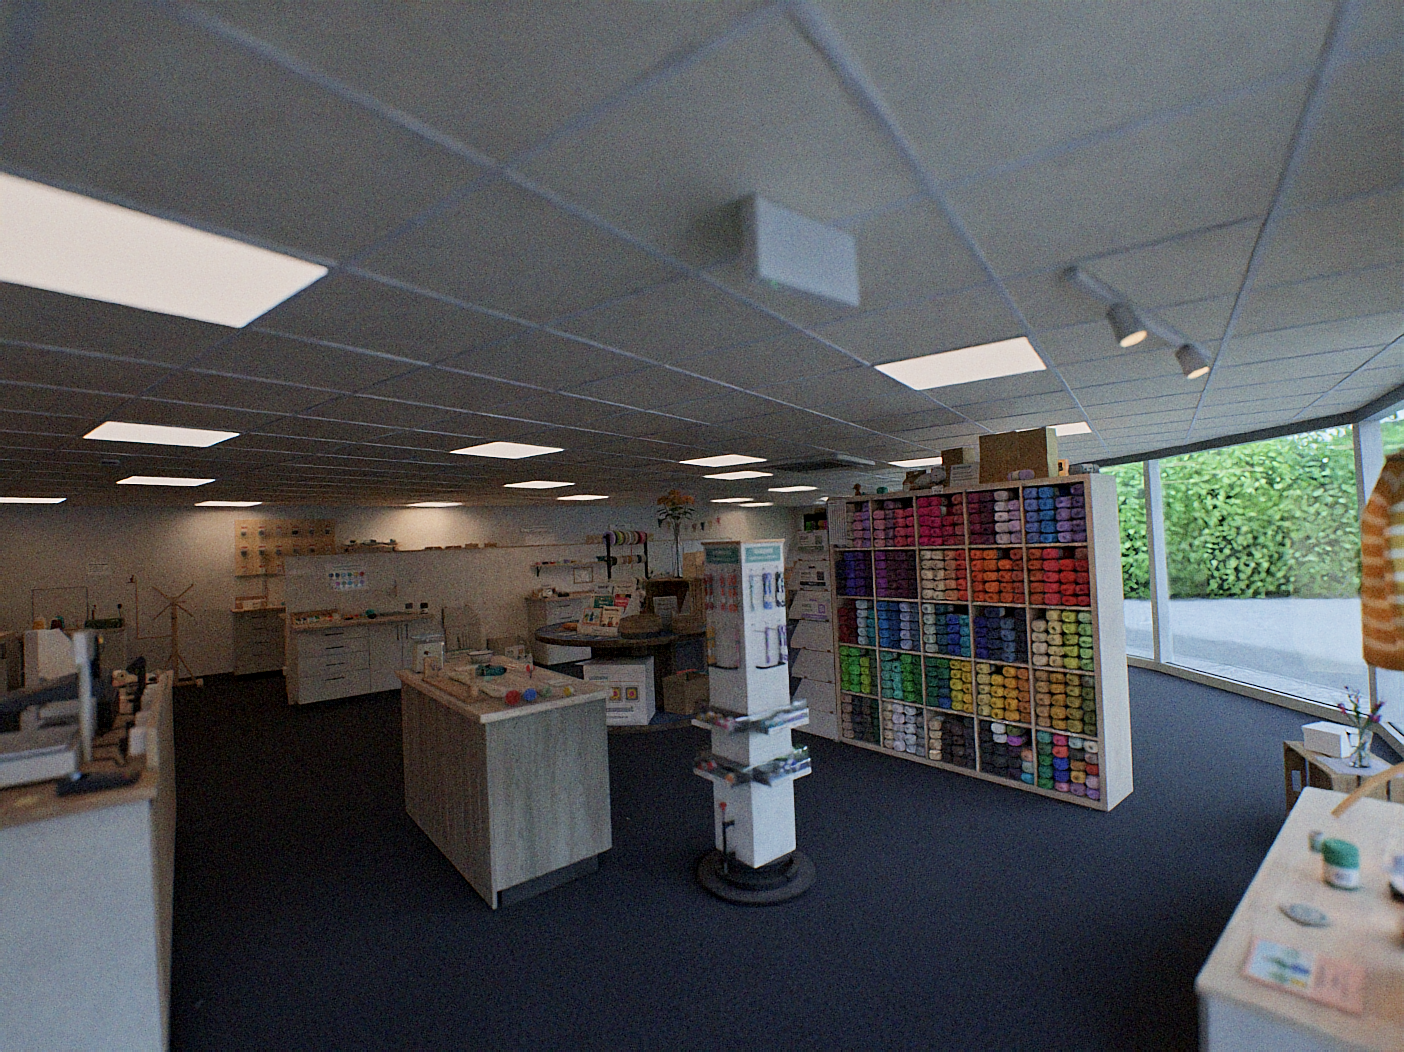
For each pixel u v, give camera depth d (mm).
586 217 1371
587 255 1568
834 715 4787
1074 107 1067
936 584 4136
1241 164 1248
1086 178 1293
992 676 3859
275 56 874
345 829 3535
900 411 3778
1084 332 2349
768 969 2248
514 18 842
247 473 5257
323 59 893
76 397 2623
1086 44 922
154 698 2286
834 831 3298
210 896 2847
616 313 1976
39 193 1151
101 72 884
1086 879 2713
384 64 911
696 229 1459
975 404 3623
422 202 1289
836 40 898
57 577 7231
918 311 2064
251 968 2330
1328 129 1133
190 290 1623
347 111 1006
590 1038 1955
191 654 7990
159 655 7787
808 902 2660
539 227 1417
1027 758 3682
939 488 4095
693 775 4187
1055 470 3856
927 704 4181
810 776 4079
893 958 2273
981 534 3937
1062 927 2392
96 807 1644
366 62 905
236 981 2256
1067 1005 1989
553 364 2502
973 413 3934
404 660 6842
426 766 3372
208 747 5159
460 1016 2066
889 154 1192
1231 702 5200
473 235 1438
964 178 1277
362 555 7111
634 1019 2030
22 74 874
